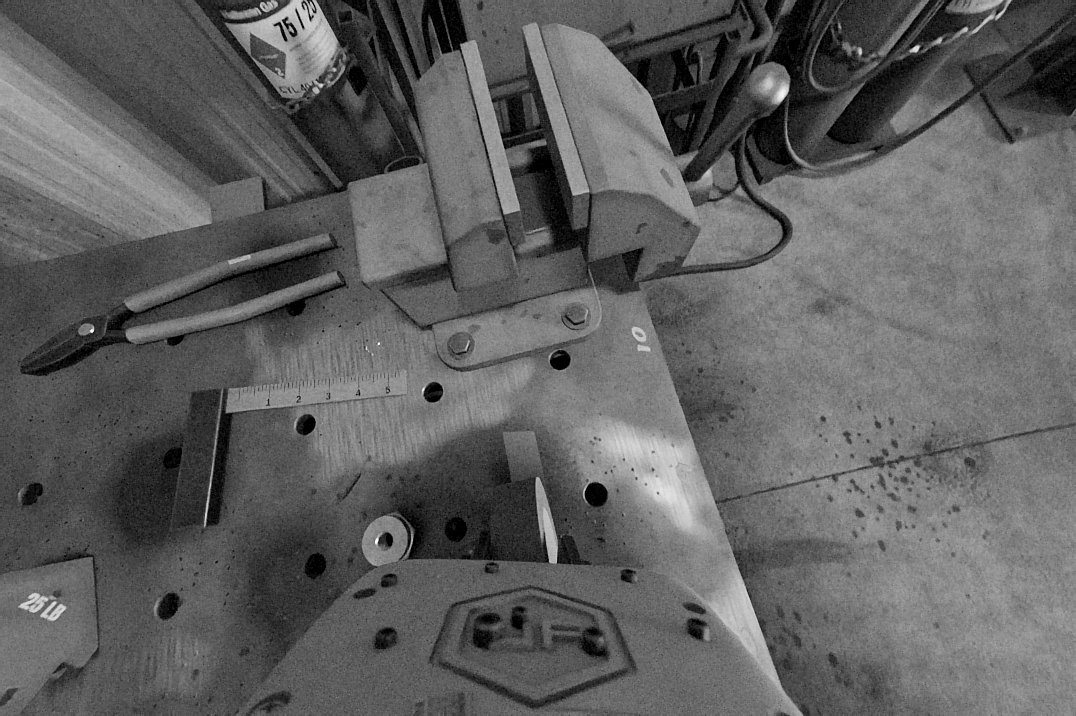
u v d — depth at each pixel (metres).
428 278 0.236
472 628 0.083
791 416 1.132
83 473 0.307
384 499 0.283
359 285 0.329
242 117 1.119
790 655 0.991
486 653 0.075
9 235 0.716
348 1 0.773
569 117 0.186
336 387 0.303
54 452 0.313
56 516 0.300
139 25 0.906
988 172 1.267
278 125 1.158
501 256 0.205
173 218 1.043
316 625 0.085
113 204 0.903
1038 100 1.302
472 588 0.099
